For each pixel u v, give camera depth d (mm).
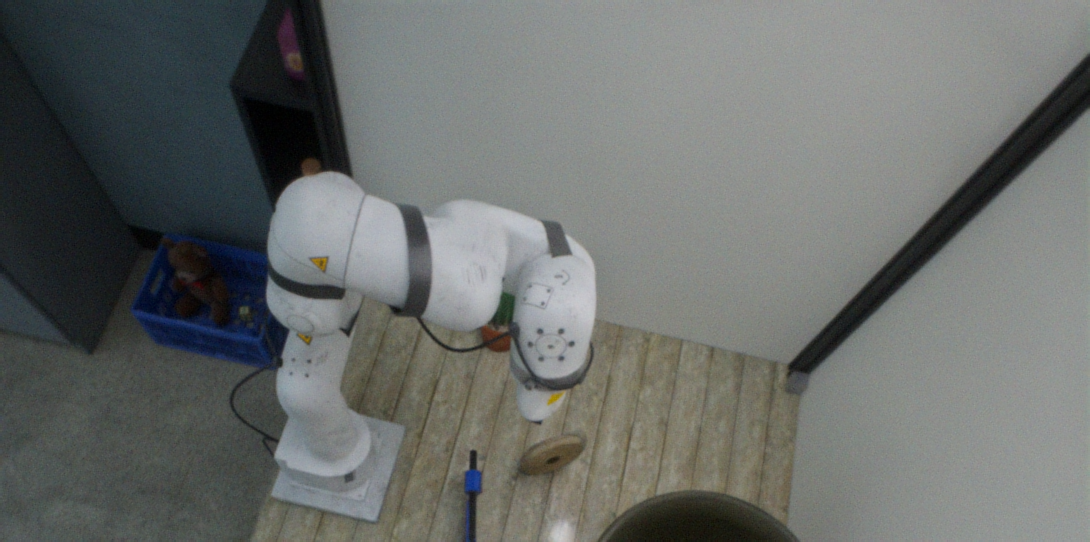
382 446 1030
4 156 1457
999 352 653
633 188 860
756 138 753
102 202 1795
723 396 1102
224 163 1595
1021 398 609
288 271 523
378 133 878
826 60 657
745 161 783
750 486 1053
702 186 831
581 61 719
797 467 1050
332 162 917
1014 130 673
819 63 661
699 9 642
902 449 776
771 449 1075
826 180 781
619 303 1083
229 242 1890
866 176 763
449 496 1027
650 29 670
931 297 796
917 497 725
